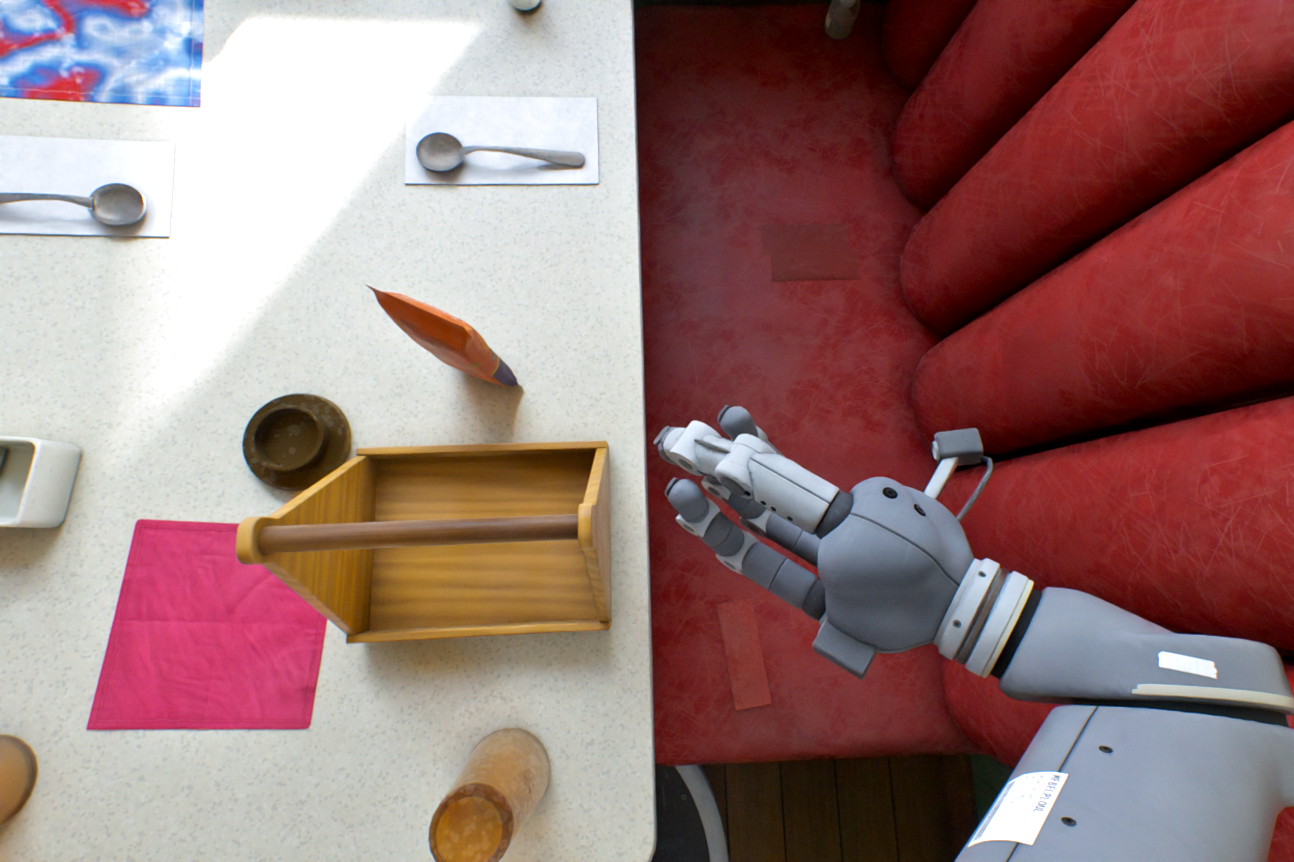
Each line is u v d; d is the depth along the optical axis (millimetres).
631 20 751
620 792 617
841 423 983
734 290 1010
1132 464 615
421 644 630
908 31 1006
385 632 600
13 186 685
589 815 612
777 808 1321
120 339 666
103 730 609
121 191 684
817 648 382
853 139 1061
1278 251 489
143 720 610
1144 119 599
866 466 973
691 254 1020
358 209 700
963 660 364
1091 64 662
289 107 715
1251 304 506
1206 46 544
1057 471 711
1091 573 655
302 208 697
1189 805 245
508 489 650
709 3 1168
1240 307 514
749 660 920
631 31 748
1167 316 569
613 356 685
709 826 1067
